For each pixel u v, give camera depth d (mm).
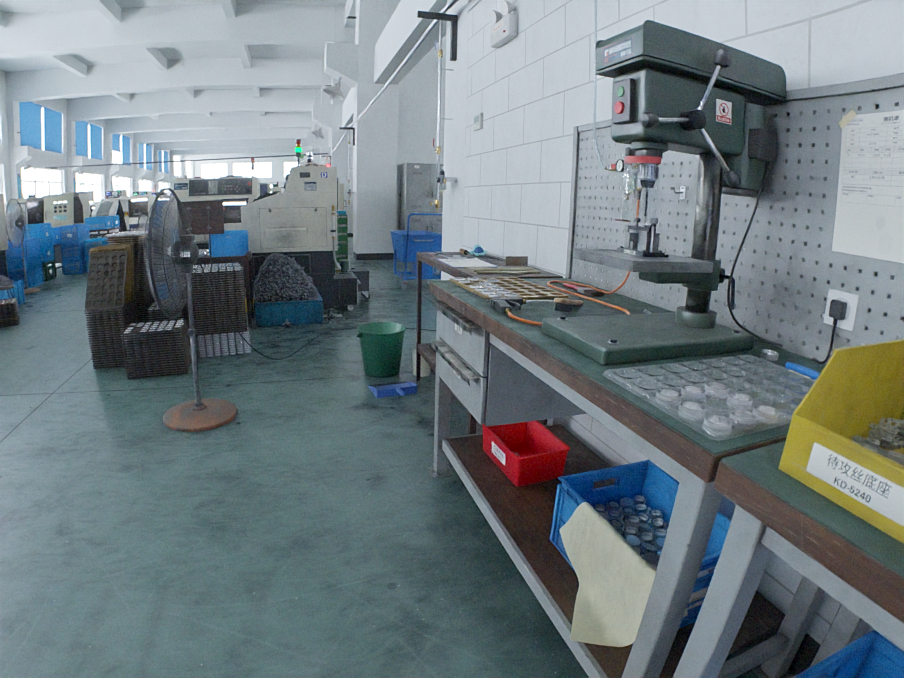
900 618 334
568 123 1995
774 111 1006
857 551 377
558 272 2178
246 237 4323
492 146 2795
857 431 581
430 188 8985
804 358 986
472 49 2979
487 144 2865
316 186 4523
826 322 935
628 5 1510
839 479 449
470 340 1528
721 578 584
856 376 544
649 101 886
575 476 1302
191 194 5778
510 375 1465
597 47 970
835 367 521
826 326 935
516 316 1320
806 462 495
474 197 3130
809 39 897
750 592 567
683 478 670
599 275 1818
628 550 993
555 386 1059
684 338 997
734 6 1084
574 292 1707
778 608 1055
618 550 1025
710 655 589
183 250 2212
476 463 1797
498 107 2671
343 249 6926
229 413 2476
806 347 991
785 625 946
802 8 896
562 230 2120
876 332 814
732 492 549
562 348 1036
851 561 382
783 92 949
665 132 912
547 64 2107
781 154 1008
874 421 594
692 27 1250
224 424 2399
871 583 360
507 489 1628
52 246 7052
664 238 1458
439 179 3405
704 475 598
